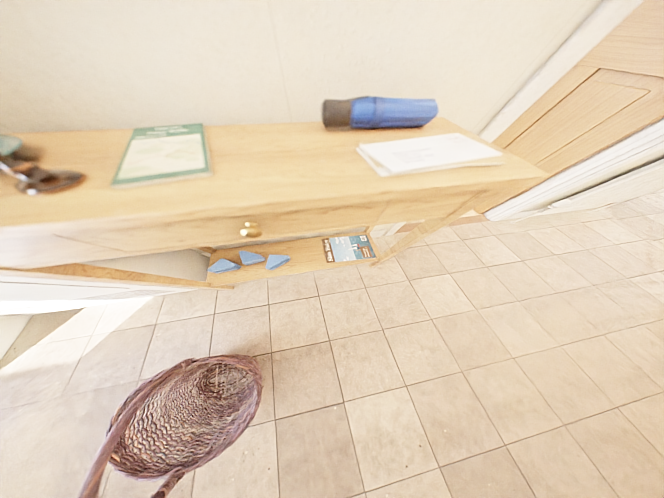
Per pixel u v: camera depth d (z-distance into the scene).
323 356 0.704
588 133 0.718
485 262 1.003
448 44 0.252
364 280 0.913
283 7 0.196
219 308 0.808
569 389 0.660
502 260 1.014
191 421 0.527
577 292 0.903
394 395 0.636
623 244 1.116
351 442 0.564
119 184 0.177
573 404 0.634
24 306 0.549
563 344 0.755
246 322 0.774
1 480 0.501
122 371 0.658
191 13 0.190
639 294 0.905
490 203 1.151
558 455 0.558
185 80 0.241
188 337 0.733
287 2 0.193
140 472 0.398
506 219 1.216
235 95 0.268
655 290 0.923
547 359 0.718
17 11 0.172
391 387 0.651
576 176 0.795
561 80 0.741
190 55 0.220
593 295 0.896
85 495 0.265
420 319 0.801
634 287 0.929
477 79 0.305
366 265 0.969
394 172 0.203
